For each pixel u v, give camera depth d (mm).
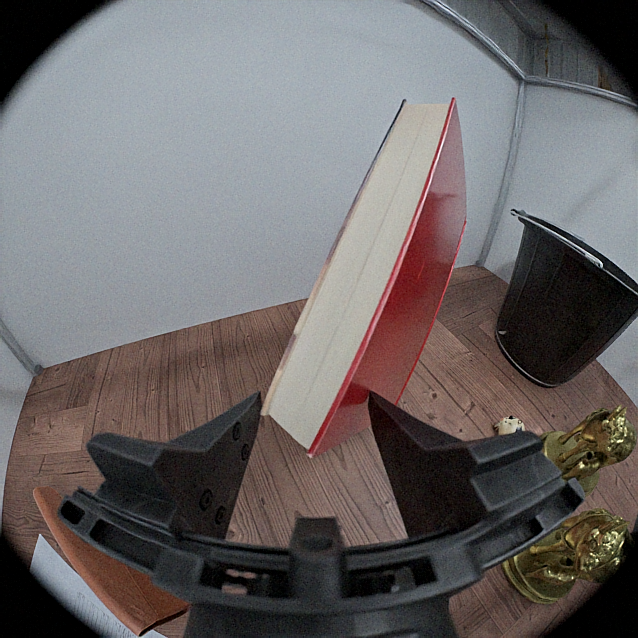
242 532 182
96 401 273
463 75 279
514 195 527
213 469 64
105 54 83
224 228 350
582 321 216
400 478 77
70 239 221
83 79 90
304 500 220
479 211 574
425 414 311
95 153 175
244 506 207
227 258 385
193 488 52
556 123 287
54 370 294
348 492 229
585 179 291
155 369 345
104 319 329
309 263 465
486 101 335
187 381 335
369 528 194
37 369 265
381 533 188
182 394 316
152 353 371
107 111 147
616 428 112
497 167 488
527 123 369
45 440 183
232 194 321
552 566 73
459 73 275
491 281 648
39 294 224
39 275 210
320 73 237
